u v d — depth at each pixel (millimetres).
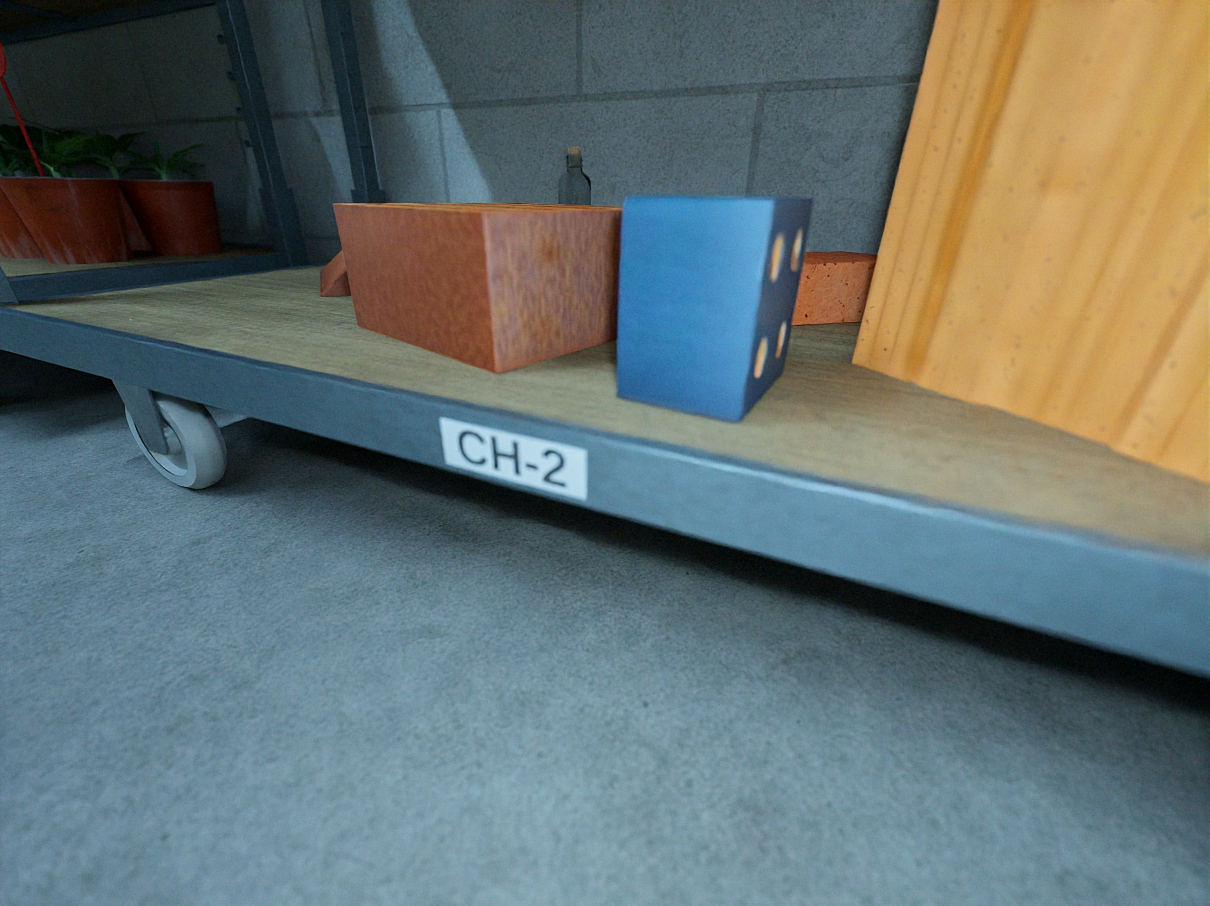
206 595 423
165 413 508
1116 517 202
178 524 511
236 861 256
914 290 330
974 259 295
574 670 362
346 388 309
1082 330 262
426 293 371
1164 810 284
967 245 297
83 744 309
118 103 1131
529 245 334
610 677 357
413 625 397
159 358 386
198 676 353
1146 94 227
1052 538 181
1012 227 276
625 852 262
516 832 270
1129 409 248
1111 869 259
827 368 371
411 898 244
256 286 643
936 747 315
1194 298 221
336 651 374
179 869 253
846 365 379
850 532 212
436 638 386
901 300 340
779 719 330
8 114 1320
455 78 792
